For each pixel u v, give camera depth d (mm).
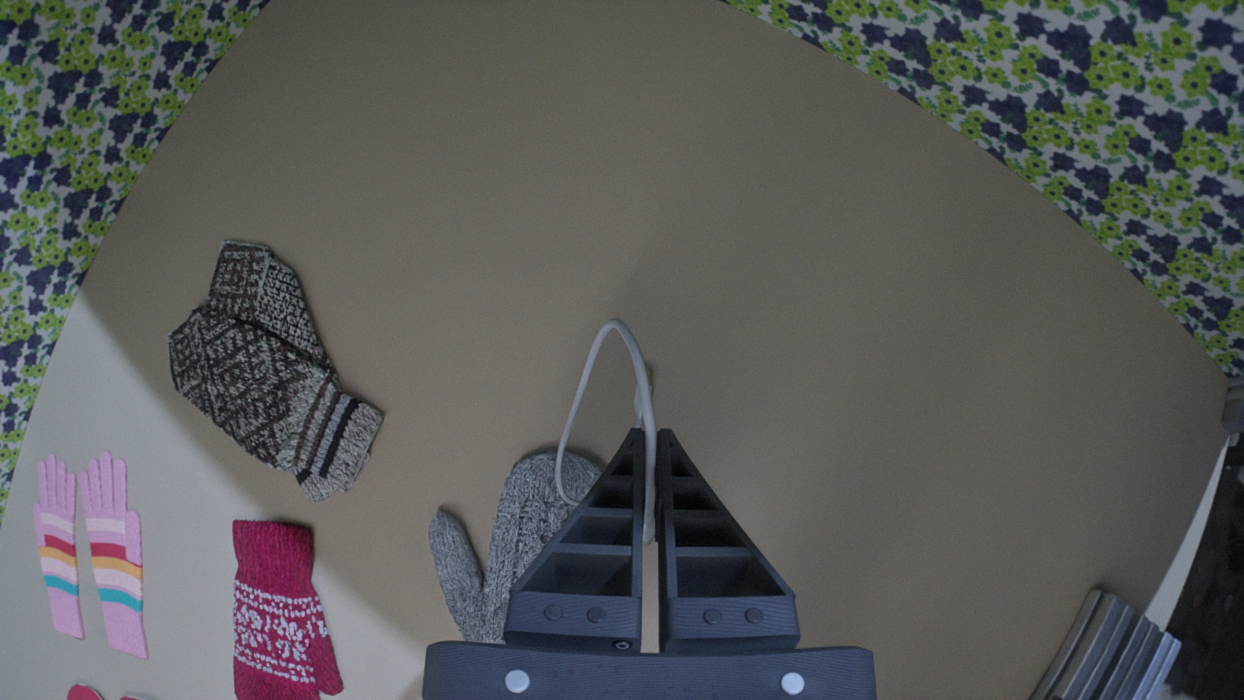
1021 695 359
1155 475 378
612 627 131
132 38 404
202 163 508
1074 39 274
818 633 390
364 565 424
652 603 405
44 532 444
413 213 472
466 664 116
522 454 431
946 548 392
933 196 442
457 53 500
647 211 456
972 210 438
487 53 497
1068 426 398
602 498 177
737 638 128
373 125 493
